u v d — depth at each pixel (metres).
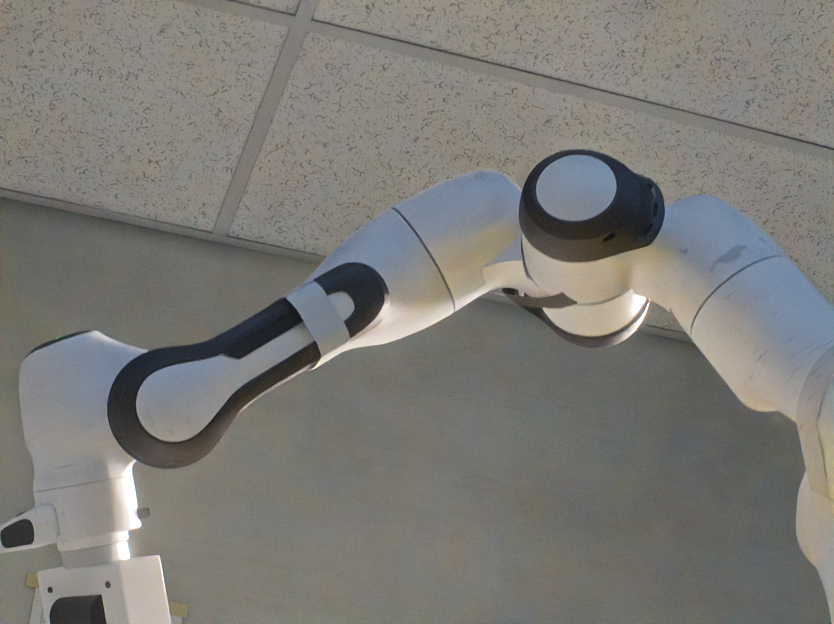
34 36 2.708
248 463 2.843
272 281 3.070
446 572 2.840
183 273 3.020
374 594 2.776
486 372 3.101
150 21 2.683
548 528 2.951
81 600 1.568
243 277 3.055
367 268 1.569
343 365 3.014
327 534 2.813
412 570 2.823
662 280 1.575
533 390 3.110
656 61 2.738
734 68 2.747
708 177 2.945
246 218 3.038
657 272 1.574
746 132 2.853
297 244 3.091
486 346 3.134
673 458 3.120
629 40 2.704
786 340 1.488
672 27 2.681
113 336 2.902
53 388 1.567
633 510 3.027
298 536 2.794
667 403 3.189
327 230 3.061
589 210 1.529
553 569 2.907
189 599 2.671
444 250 1.603
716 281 1.537
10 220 2.971
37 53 2.736
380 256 1.589
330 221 3.042
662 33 2.691
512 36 2.701
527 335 3.178
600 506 3.010
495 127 2.858
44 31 2.700
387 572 2.807
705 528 3.053
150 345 2.915
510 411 3.068
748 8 2.648
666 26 2.680
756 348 1.502
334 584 2.764
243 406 1.518
